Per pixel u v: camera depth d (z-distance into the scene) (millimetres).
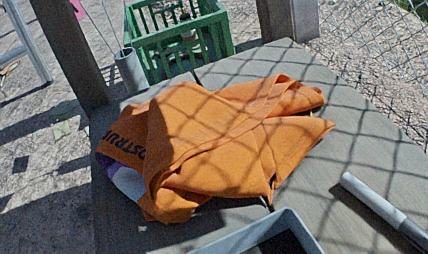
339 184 329
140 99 548
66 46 480
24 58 1744
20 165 912
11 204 782
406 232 251
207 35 1262
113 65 1279
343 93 440
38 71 1251
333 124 370
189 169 335
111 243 336
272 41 600
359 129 381
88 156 866
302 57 535
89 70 517
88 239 648
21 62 1703
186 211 331
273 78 447
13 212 756
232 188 329
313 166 357
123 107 542
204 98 423
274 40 599
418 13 1671
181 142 350
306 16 1015
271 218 279
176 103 413
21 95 1323
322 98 435
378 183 315
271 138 371
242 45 1148
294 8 985
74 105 1100
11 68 1638
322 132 361
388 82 815
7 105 1289
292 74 503
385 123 377
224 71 554
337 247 276
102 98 555
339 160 353
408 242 254
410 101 738
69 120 1038
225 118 397
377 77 842
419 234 241
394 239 262
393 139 354
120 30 1592
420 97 739
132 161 363
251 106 425
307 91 429
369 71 871
